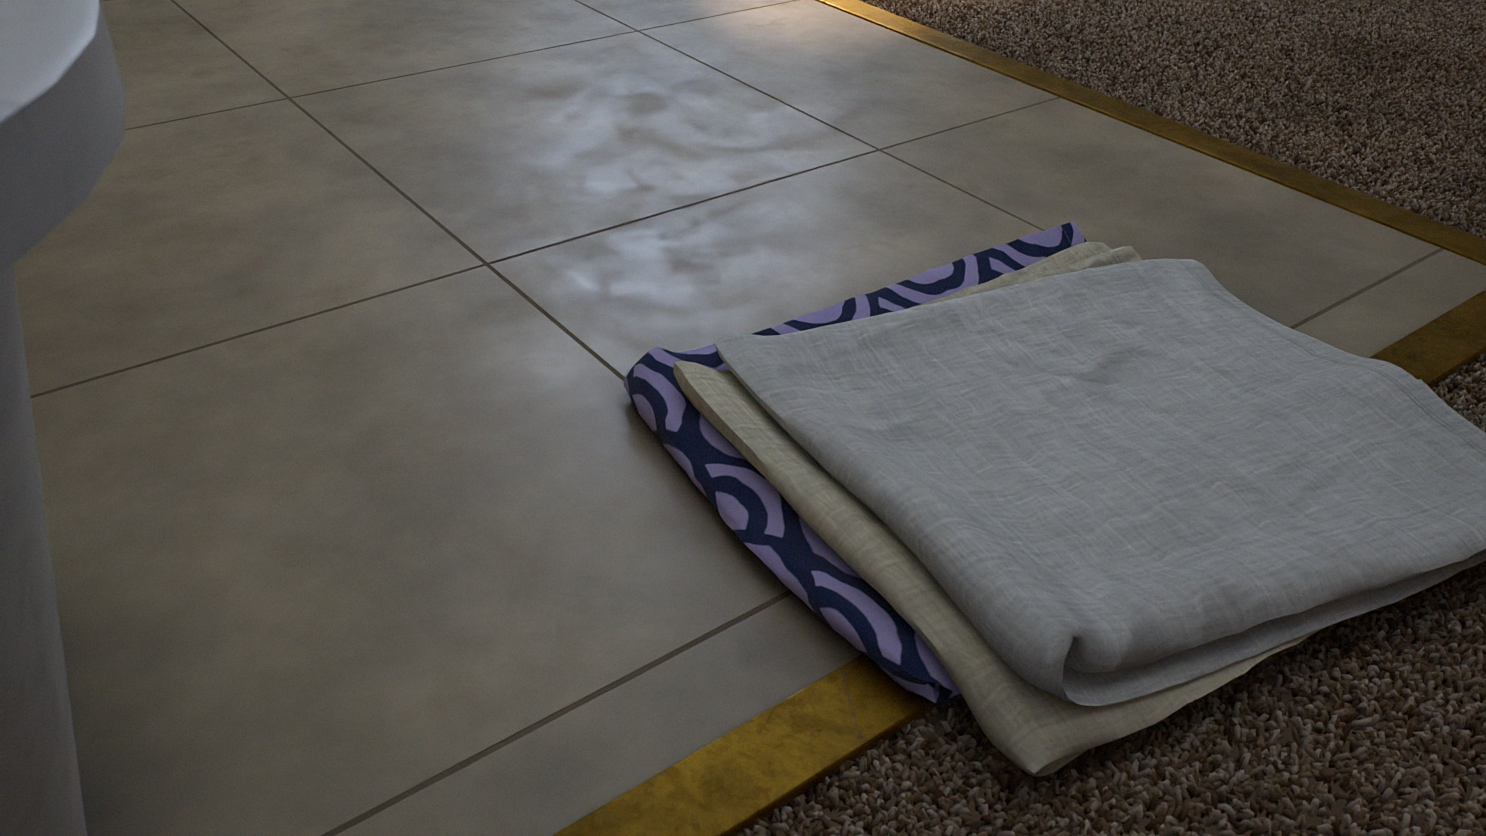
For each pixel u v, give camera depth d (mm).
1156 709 407
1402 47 1081
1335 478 498
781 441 500
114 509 493
